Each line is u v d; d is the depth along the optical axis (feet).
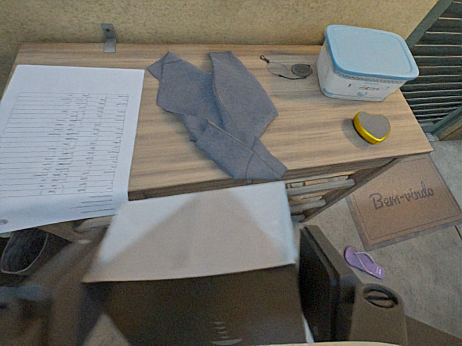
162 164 1.484
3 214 1.243
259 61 2.060
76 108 1.548
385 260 4.030
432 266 4.133
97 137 1.486
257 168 1.532
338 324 0.261
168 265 0.282
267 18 2.016
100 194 1.343
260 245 0.287
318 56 2.235
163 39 1.980
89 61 1.738
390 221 4.348
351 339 0.198
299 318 0.315
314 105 1.943
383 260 4.024
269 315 0.306
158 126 1.599
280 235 0.294
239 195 0.348
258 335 0.326
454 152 5.474
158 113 1.645
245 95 1.766
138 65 1.802
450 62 3.529
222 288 0.278
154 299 0.287
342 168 2.060
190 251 0.292
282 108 1.867
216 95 1.677
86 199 1.331
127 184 1.386
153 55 1.874
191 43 2.066
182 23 1.898
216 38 2.076
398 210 4.479
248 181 1.736
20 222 1.295
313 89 2.025
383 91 1.949
